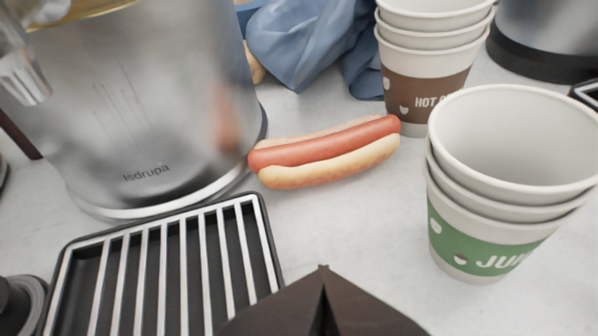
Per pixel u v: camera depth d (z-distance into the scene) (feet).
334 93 1.282
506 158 0.696
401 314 0.283
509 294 0.707
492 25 1.294
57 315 0.758
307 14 1.467
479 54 1.337
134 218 0.909
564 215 0.542
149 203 0.896
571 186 0.456
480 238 0.582
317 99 1.269
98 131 0.731
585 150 0.557
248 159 0.904
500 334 0.658
